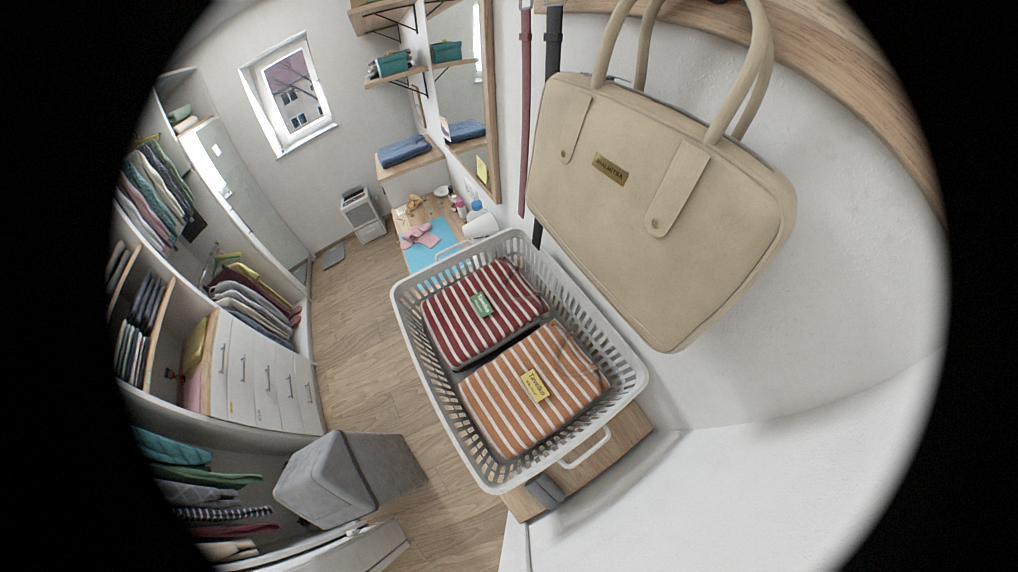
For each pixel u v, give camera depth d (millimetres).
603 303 477
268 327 978
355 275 1853
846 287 82
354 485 522
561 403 408
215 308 532
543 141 237
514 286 561
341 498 441
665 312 185
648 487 270
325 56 801
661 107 132
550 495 364
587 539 218
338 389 1294
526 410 404
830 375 102
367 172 1768
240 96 509
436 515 923
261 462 616
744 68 63
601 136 168
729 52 92
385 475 737
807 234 110
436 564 713
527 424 388
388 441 982
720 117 92
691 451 281
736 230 112
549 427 382
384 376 1395
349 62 960
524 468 337
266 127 876
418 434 1208
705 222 127
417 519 888
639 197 161
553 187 248
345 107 1217
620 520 226
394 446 1000
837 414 79
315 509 381
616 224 188
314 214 1671
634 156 151
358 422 1191
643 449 429
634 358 408
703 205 124
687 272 153
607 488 356
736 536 78
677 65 141
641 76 163
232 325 628
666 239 156
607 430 340
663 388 396
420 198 1193
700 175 116
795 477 78
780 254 143
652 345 221
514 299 539
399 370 1430
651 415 471
